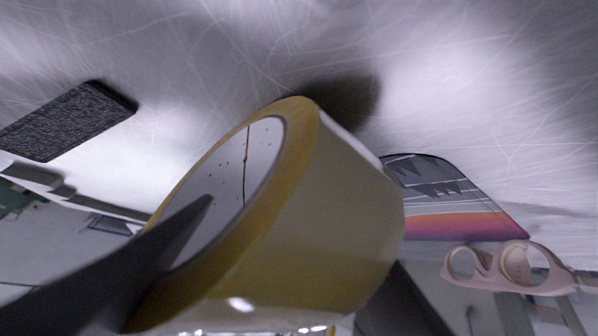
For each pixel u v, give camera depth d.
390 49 0.070
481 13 0.057
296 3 0.063
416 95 0.084
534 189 0.129
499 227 0.192
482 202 0.154
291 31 0.070
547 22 0.056
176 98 0.111
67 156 0.233
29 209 2.515
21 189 2.715
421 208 0.184
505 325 1.005
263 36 0.073
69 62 0.101
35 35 0.090
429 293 1.289
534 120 0.085
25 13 0.082
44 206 4.099
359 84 0.084
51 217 4.082
